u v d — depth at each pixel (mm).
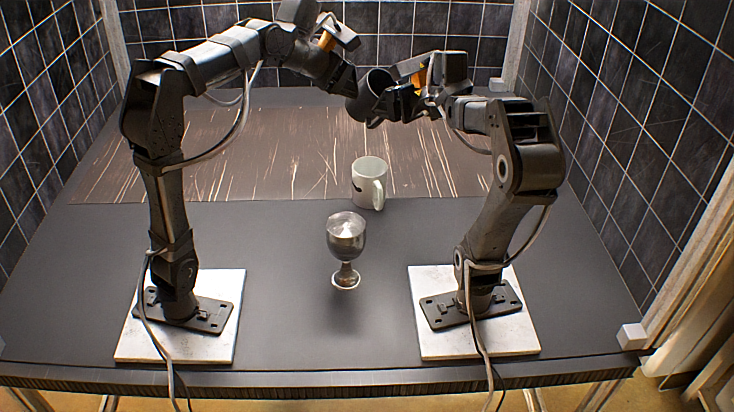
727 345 1372
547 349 871
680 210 808
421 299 931
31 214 1065
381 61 1613
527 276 1010
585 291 978
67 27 1202
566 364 849
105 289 957
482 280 878
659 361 1566
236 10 1474
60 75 1185
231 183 1236
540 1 1383
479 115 727
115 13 1430
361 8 1495
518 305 921
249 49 768
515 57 1583
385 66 1626
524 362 854
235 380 818
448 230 1116
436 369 844
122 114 680
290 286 981
